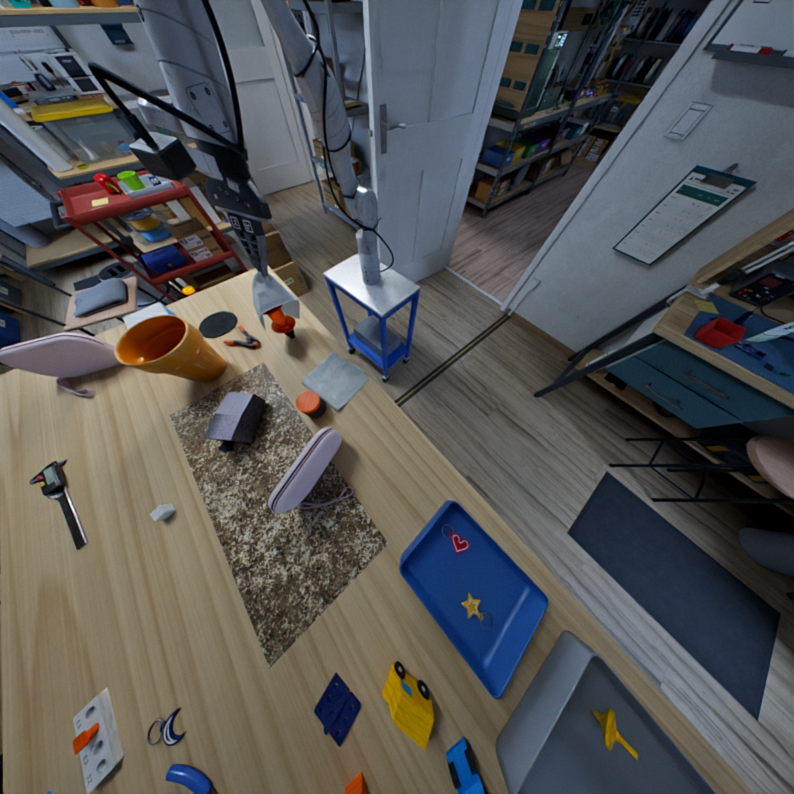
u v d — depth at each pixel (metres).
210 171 0.256
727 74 0.669
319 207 2.613
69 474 0.382
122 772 0.241
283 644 0.288
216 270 1.418
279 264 1.588
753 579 1.019
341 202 2.241
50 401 0.447
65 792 0.234
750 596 0.986
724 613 0.958
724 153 0.745
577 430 1.348
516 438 1.319
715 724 0.817
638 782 0.240
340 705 0.259
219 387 0.466
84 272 1.993
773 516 1.142
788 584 1.012
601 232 1.092
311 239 2.292
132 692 0.268
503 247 2.268
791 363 0.660
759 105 0.662
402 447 0.412
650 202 0.923
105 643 0.287
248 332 0.540
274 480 0.381
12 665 0.277
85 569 0.322
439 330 1.719
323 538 0.343
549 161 2.707
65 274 1.977
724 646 0.910
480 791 0.226
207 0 0.170
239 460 0.396
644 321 1.105
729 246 0.844
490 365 1.568
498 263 2.138
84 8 0.784
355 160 1.829
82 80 1.500
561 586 0.320
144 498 0.366
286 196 2.733
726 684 0.861
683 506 1.158
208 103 0.225
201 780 0.235
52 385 0.464
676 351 0.750
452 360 1.575
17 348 0.384
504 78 1.728
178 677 0.274
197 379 0.443
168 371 0.374
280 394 0.460
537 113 2.040
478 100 1.090
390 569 0.327
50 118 0.908
